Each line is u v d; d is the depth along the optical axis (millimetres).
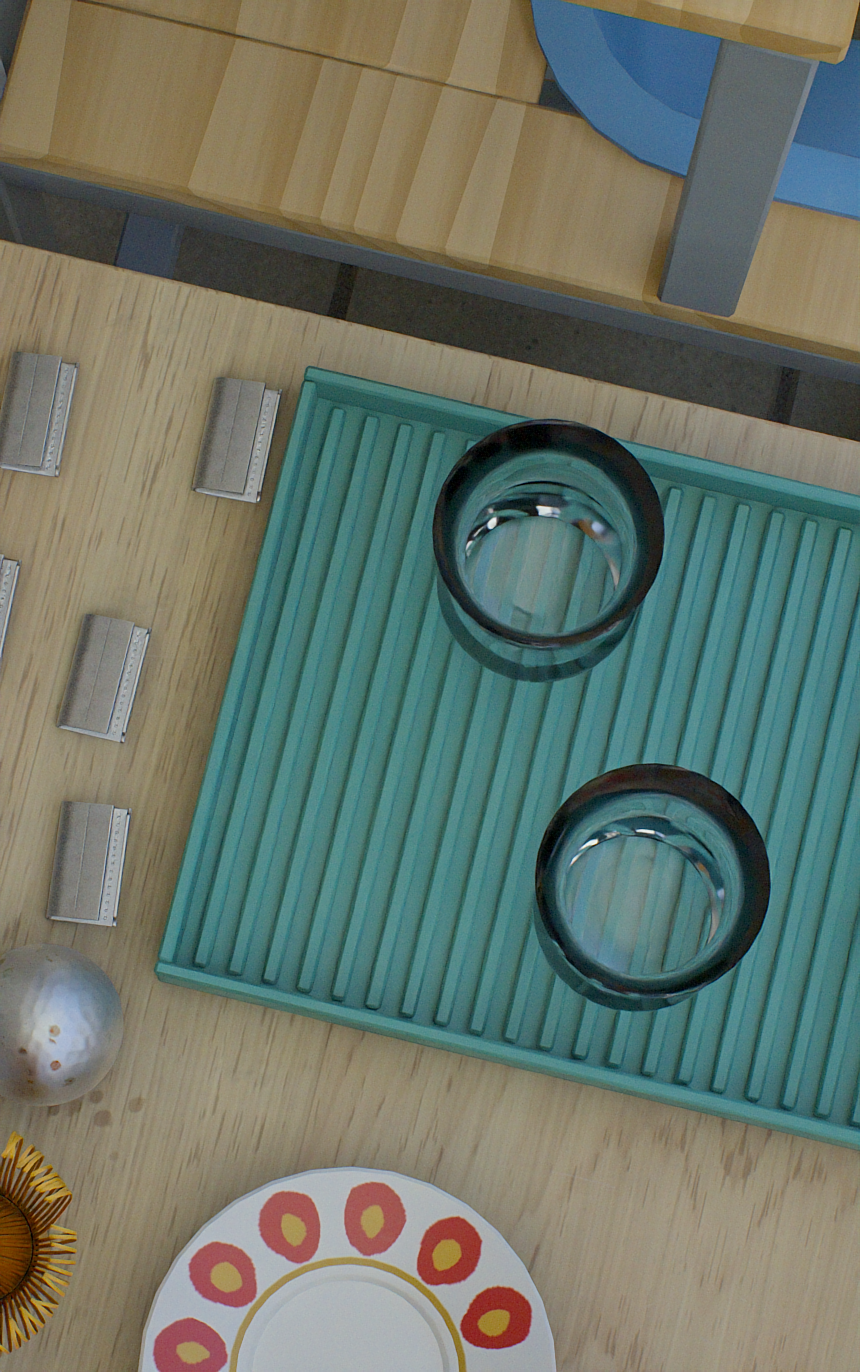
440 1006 1060
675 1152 1061
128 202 1129
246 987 1046
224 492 1089
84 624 1079
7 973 1031
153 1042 1065
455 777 1071
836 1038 1059
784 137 931
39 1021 1023
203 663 1082
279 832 1071
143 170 1104
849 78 1214
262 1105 1063
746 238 1018
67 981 1029
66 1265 1056
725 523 1085
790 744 1072
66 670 1081
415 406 1073
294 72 1109
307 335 1097
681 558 1084
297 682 1078
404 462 1084
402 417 1090
